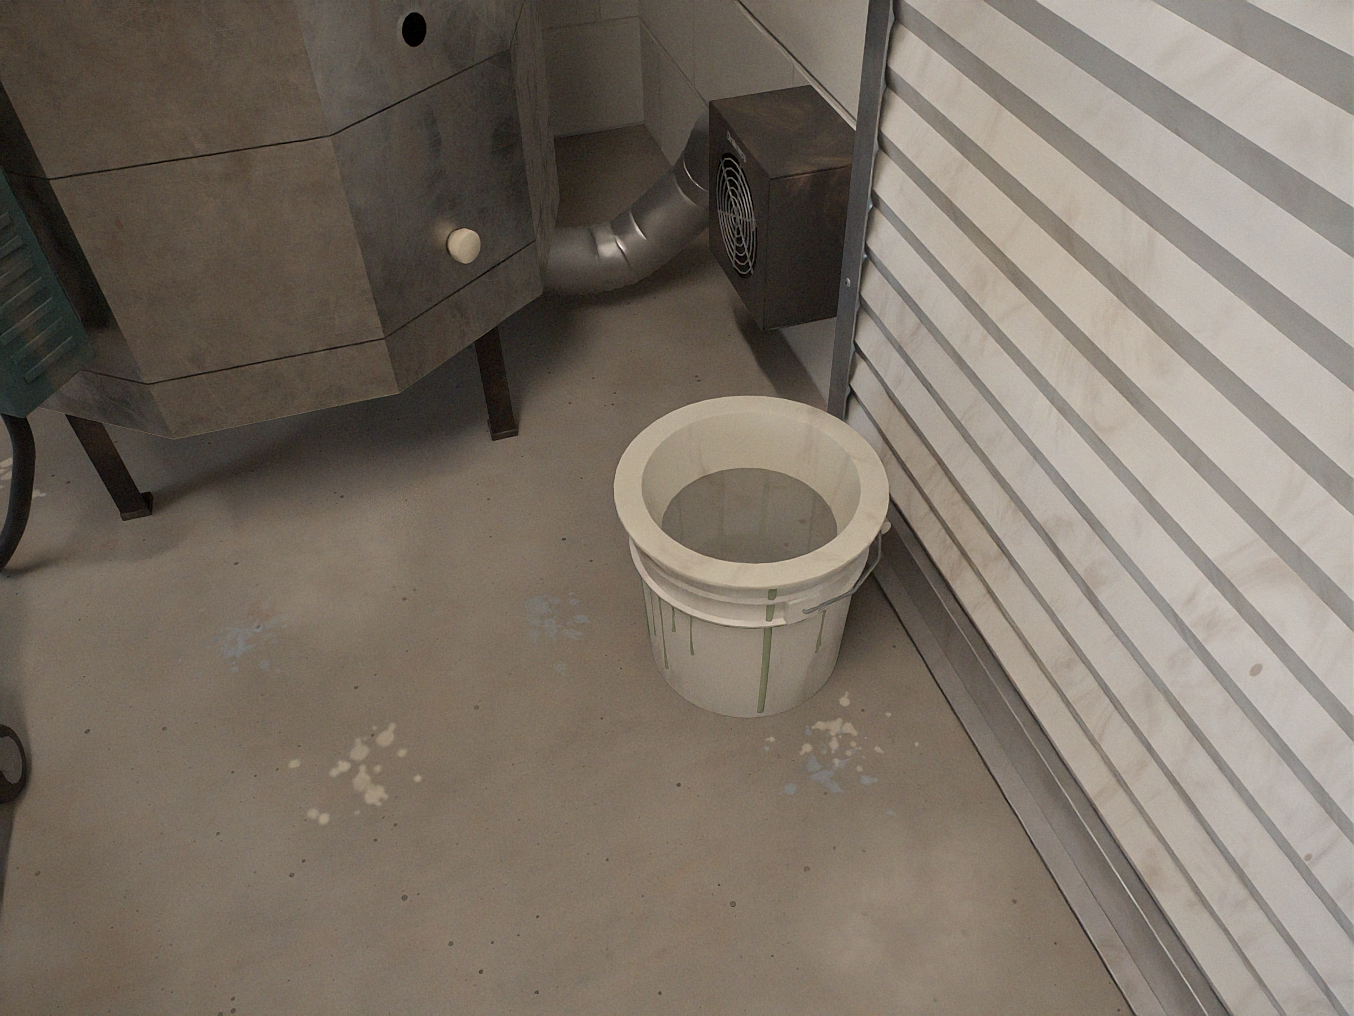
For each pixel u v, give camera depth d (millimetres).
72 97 886
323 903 977
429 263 1142
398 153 1045
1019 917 953
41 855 1017
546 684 1145
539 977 925
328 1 914
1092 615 872
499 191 1184
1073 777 968
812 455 1079
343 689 1146
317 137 972
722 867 993
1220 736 737
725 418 1085
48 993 924
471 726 1109
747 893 974
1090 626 872
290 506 1349
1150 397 720
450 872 995
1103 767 910
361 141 1003
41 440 1452
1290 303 588
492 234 1204
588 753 1083
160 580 1264
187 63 895
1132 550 783
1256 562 671
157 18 866
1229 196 624
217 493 1369
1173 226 670
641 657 1168
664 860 999
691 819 1028
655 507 1049
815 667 1081
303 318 1089
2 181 912
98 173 933
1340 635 621
